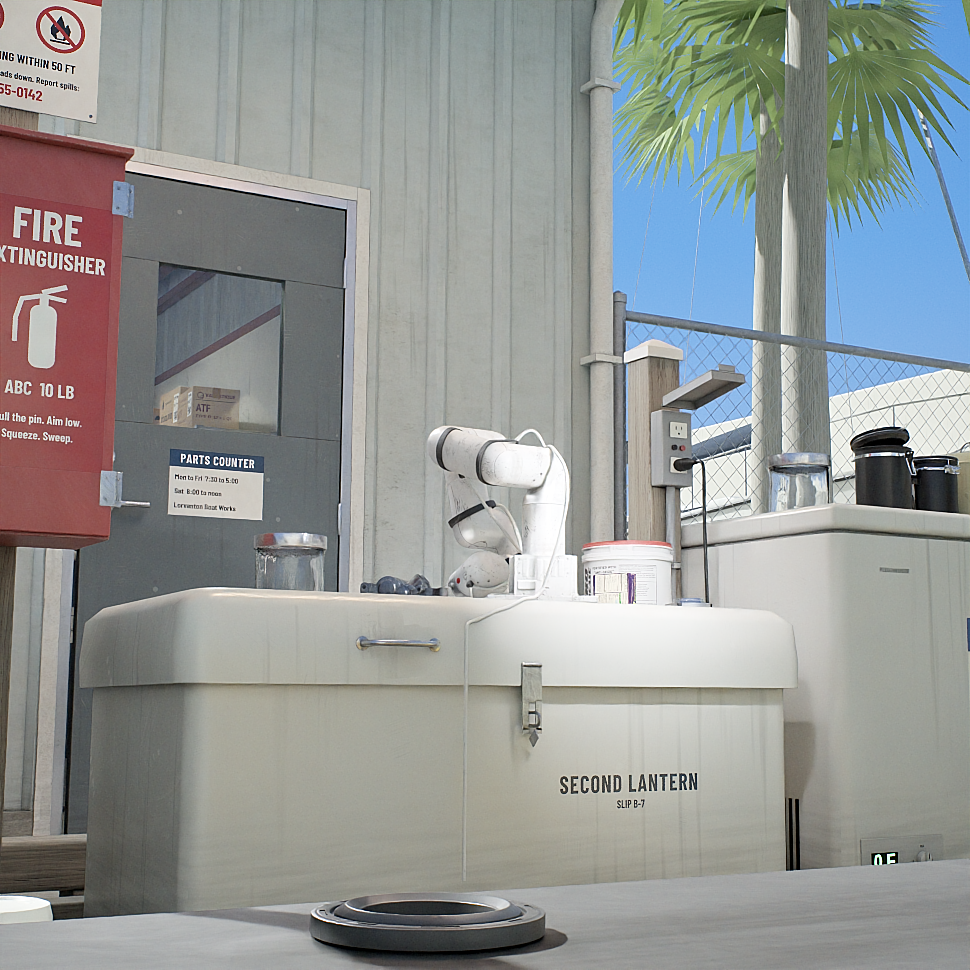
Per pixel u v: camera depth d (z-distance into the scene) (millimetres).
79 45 2839
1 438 2464
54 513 2493
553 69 5383
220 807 2283
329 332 4802
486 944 424
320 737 2376
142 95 4599
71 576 4308
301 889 2332
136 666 2459
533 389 5187
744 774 2778
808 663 3016
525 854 2533
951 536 3146
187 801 2275
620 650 2648
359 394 4821
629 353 3480
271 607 2343
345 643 2391
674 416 3380
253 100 4790
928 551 3101
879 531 3051
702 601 2905
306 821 2348
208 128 4703
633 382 3468
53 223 2547
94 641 2708
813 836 2966
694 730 2734
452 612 2498
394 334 4944
